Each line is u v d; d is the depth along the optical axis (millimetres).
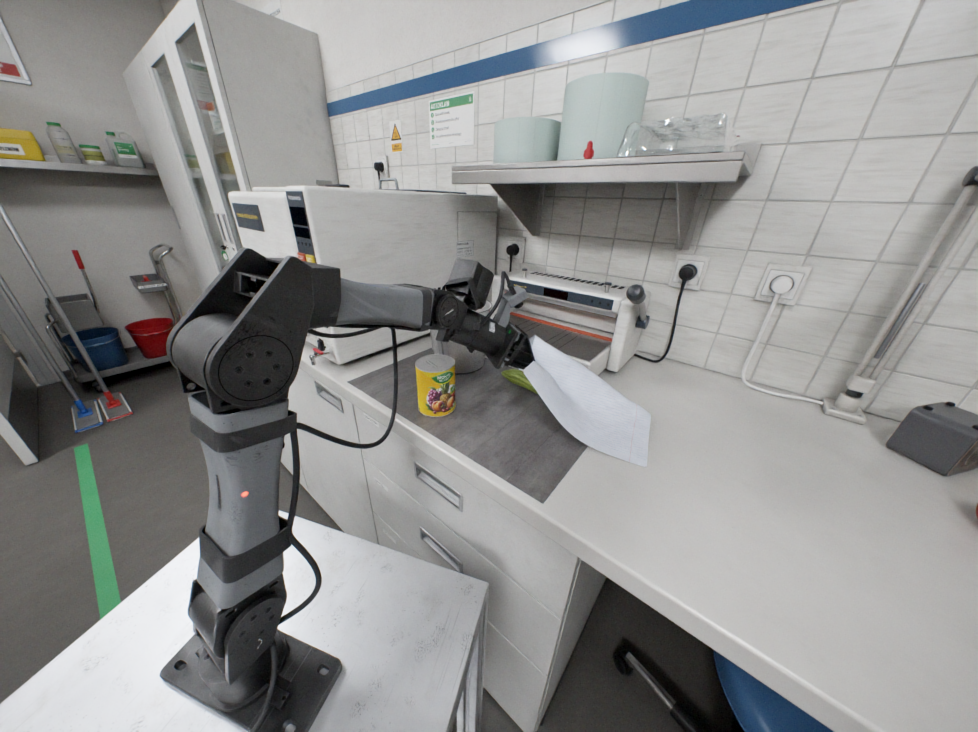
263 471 286
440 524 712
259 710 336
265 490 292
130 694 351
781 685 305
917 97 529
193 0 1093
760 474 520
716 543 411
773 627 330
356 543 512
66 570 1204
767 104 633
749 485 499
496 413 648
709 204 739
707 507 460
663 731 878
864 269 625
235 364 240
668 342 889
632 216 843
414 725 337
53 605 1102
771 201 675
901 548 412
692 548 404
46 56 1959
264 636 325
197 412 263
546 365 702
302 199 622
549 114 888
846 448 584
